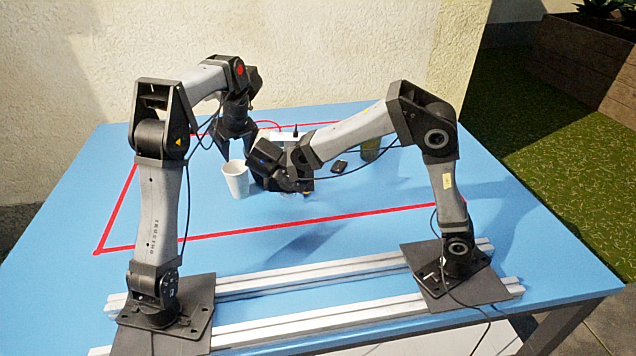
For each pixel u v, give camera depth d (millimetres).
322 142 612
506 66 3842
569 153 2463
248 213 986
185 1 1235
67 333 708
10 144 1455
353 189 1066
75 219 973
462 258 686
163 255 595
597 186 2167
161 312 629
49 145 1489
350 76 1538
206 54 1366
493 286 734
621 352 1351
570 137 2635
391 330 712
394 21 1417
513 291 731
